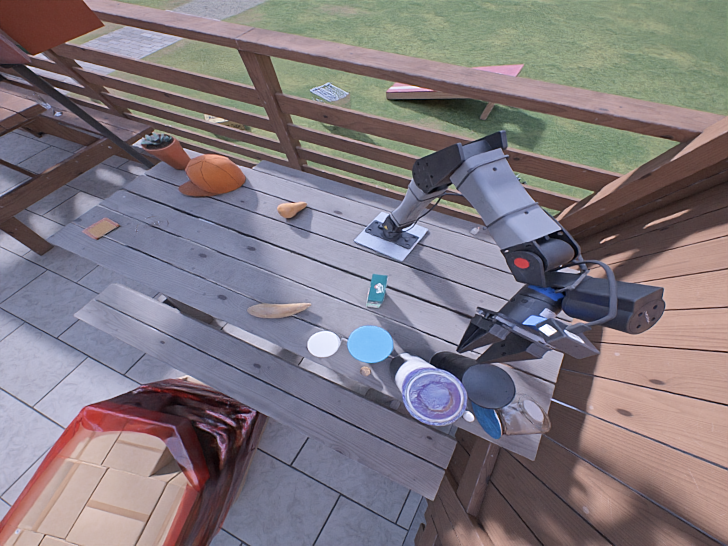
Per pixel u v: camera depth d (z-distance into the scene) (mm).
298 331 611
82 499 678
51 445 1096
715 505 369
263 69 888
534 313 288
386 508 992
